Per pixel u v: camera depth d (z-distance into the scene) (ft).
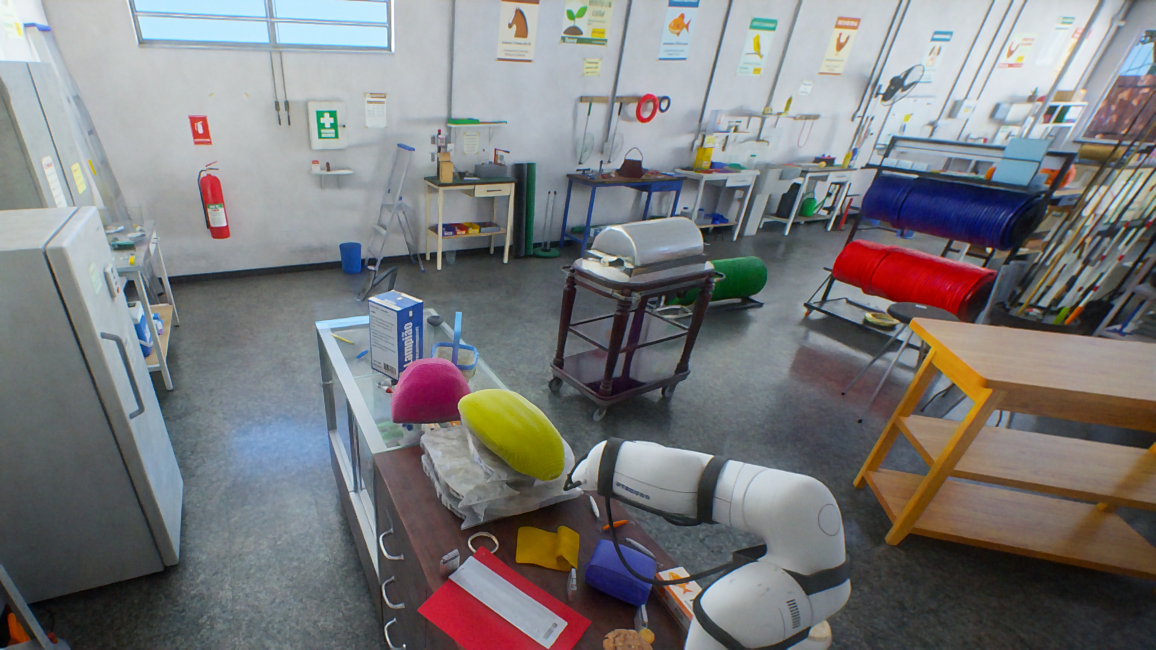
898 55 22.901
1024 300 17.198
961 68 24.534
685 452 2.176
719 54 19.973
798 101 22.303
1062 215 23.551
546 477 3.918
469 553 3.903
